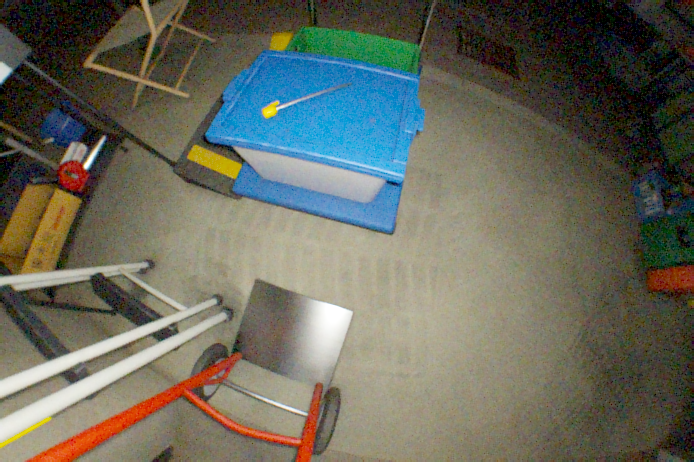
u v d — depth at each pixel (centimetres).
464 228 80.3
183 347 63.3
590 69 133.4
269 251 74.8
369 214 62.8
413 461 55.8
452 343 68.7
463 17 129.4
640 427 53.5
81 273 39.7
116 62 106.1
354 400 62.4
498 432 58.5
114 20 129.7
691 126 62.0
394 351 67.6
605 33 138.0
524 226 82.0
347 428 59.4
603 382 62.3
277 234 76.5
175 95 94.1
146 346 61.7
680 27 125.0
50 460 8.6
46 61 115.5
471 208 82.7
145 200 77.4
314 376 63.6
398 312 71.2
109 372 23.7
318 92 44.0
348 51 69.6
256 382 62.3
